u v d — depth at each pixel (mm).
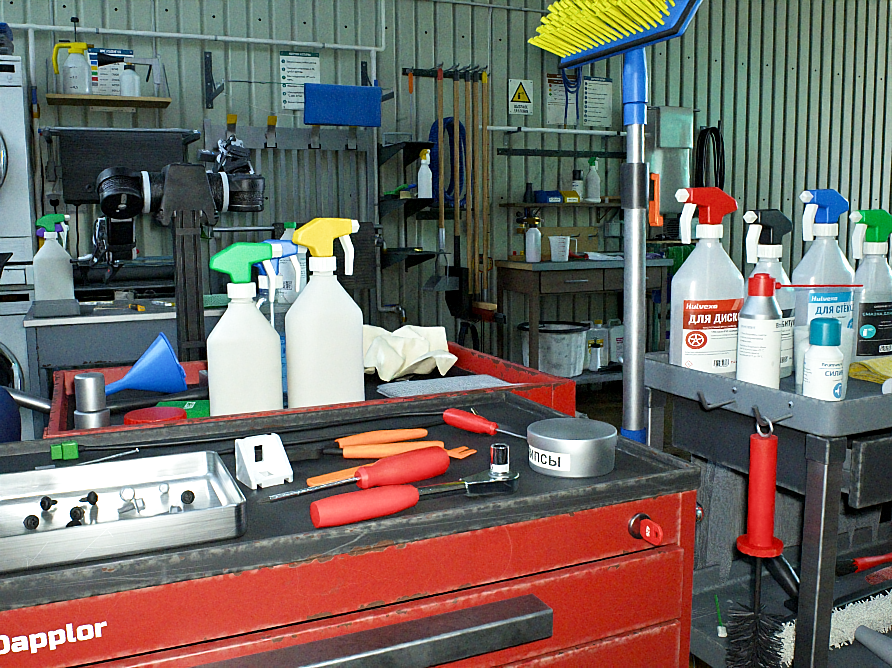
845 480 936
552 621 677
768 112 5576
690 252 5041
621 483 742
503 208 4827
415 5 4473
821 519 904
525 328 4691
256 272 4293
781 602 1249
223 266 1032
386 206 4390
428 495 715
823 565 911
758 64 5492
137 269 3737
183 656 588
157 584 582
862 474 910
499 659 701
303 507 720
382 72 4430
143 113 3962
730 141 5468
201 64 4051
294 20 4214
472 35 4631
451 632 640
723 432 1095
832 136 5852
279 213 4297
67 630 563
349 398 1108
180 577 588
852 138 5947
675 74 5220
